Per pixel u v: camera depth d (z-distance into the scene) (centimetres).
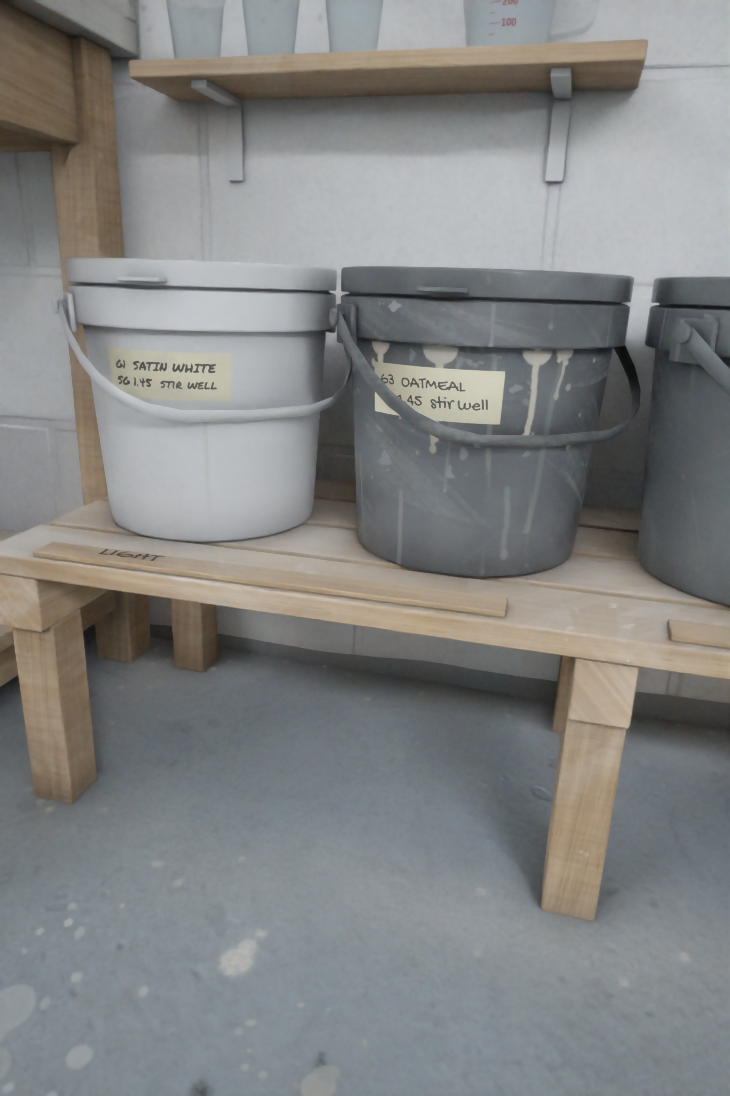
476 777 90.2
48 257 107.1
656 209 85.7
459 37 85.6
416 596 64.2
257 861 75.9
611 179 85.9
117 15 89.9
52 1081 54.5
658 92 82.3
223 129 95.4
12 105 80.2
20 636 77.4
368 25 87.6
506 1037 58.9
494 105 86.7
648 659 58.7
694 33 79.8
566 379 64.6
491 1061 57.0
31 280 108.9
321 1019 59.8
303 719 101.0
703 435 63.3
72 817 81.1
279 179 95.5
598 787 65.5
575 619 62.2
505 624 61.0
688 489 65.7
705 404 62.6
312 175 94.3
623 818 84.0
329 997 61.6
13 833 78.5
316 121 92.2
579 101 84.4
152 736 96.1
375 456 70.9
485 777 90.3
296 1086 54.7
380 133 90.8
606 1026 60.0
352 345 65.7
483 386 63.2
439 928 68.7
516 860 77.3
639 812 85.1
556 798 67.0
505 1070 56.4
